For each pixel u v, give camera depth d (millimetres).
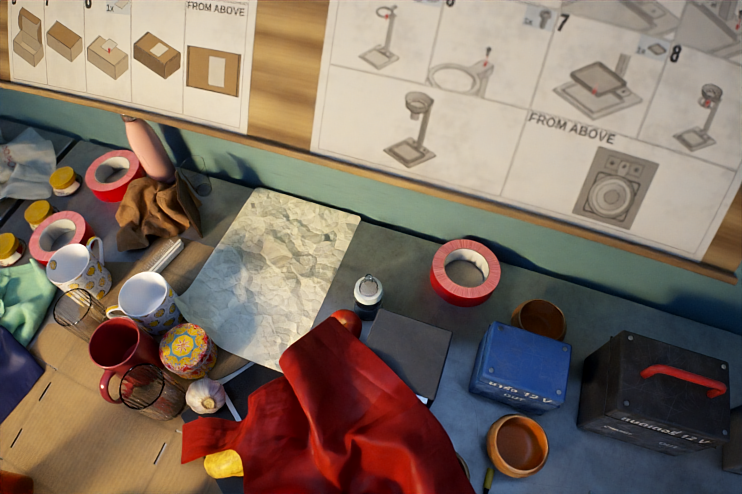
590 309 728
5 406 622
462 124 402
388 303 734
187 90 472
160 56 464
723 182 351
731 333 699
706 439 497
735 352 679
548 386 563
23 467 575
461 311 726
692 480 572
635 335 564
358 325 660
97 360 589
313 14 400
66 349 680
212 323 706
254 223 824
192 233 812
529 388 562
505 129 392
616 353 565
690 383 526
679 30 316
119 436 608
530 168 400
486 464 596
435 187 431
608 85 351
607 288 765
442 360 604
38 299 706
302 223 824
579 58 350
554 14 341
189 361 618
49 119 973
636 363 543
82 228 773
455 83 389
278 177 844
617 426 560
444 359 605
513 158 401
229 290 742
